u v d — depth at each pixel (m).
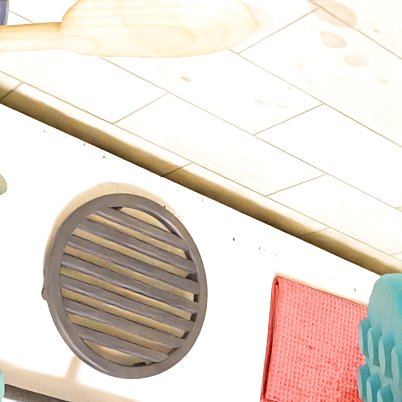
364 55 0.556
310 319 0.741
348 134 0.649
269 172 0.725
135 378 0.625
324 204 0.764
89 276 0.639
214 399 0.679
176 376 0.664
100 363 0.611
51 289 0.602
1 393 0.072
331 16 0.525
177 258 0.668
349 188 0.728
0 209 0.611
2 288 0.599
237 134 0.675
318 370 0.734
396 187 0.713
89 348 0.609
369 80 0.580
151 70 0.612
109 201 0.644
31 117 0.703
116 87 0.640
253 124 0.657
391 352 0.057
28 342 0.601
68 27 0.373
